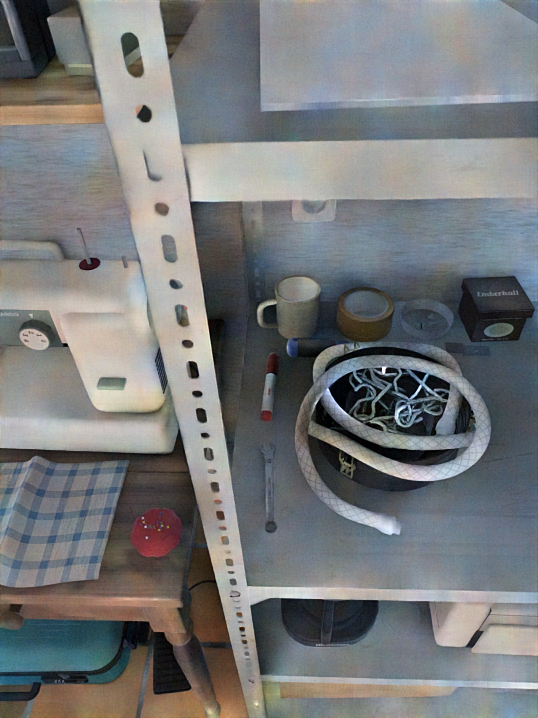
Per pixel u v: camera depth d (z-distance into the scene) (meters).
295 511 0.699
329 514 0.695
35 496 0.766
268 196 0.286
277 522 0.688
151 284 0.325
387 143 0.264
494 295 0.900
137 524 0.697
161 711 1.225
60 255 0.705
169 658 1.261
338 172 0.275
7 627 0.732
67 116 0.547
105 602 0.672
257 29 0.431
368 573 0.637
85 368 0.717
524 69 0.324
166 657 1.262
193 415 0.410
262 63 0.349
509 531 0.670
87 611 0.761
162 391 0.772
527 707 1.104
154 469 0.801
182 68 0.359
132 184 0.280
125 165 0.273
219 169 0.276
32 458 0.804
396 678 0.859
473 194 0.281
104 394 0.751
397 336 0.941
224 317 1.084
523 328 0.946
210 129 0.280
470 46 0.363
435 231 0.932
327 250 0.966
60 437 0.791
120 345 0.682
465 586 0.622
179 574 0.683
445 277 0.998
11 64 0.585
